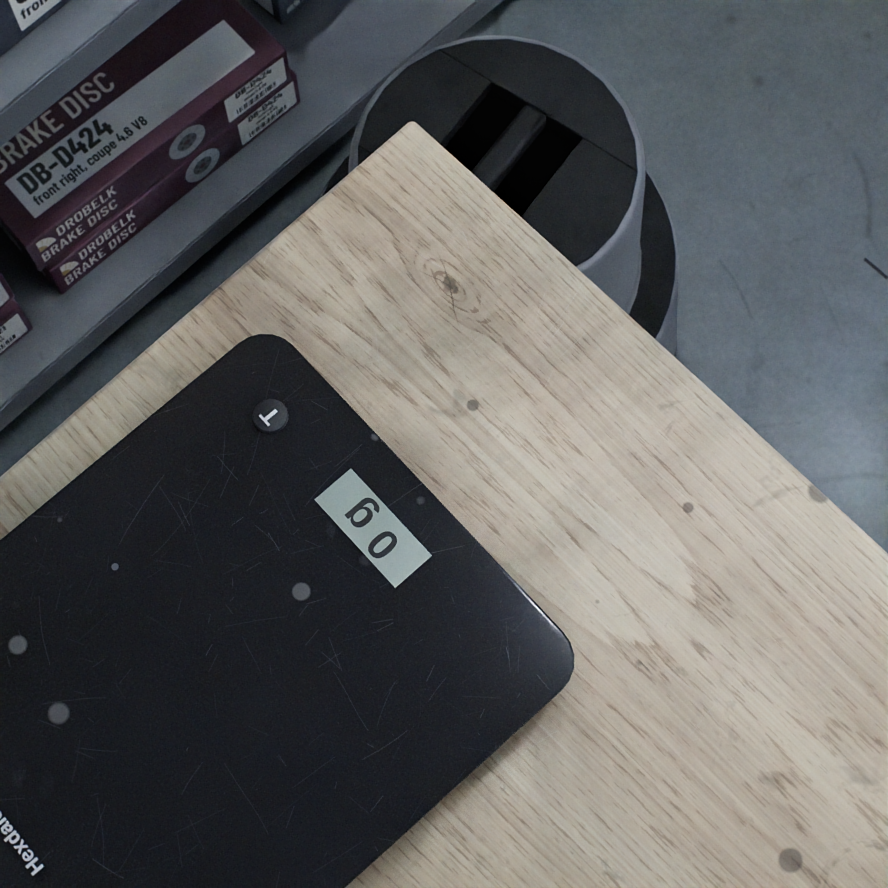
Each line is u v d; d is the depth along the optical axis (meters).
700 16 1.966
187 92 1.705
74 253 1.717
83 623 0.792
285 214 1.898
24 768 0.769
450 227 0.888
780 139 1.906
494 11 1.979
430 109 1.482
